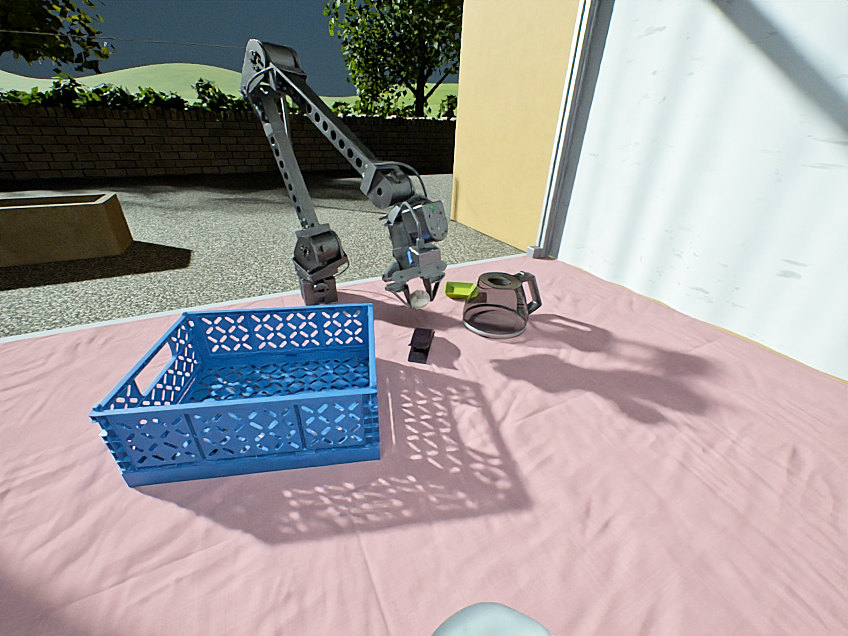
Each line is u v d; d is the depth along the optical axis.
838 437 0.565
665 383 0.674
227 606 0.350
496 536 0.416
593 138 1.071
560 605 0.358
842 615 0.356
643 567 0.390
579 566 0.390
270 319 0.648
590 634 0.338
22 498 0.443
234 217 4.898
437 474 0.488
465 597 0.362
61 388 0.622
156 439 0.431
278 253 3.629
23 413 0.568
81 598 0.353
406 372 0.685
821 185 0.678
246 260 3.428
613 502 0.457
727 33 0.751
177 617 0.342
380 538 0.411
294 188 0.823
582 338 0.811
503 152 3.850
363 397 0.456
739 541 0.418
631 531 0.425
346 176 8.787
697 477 0.493
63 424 0.550
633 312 0.932
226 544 0.401
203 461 0.459
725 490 0.477
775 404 0.630
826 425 0.587
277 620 0.341
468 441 0.540
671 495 0.468
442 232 0.632
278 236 4.155
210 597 0.356
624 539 0.417
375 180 0.639
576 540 0.414
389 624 0.341
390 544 0.405
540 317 0.895
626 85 0.961
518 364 0.717
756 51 0.719
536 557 0.397
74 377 0.648
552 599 0.362
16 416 0.562
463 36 4.066
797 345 0.750
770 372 0.714
